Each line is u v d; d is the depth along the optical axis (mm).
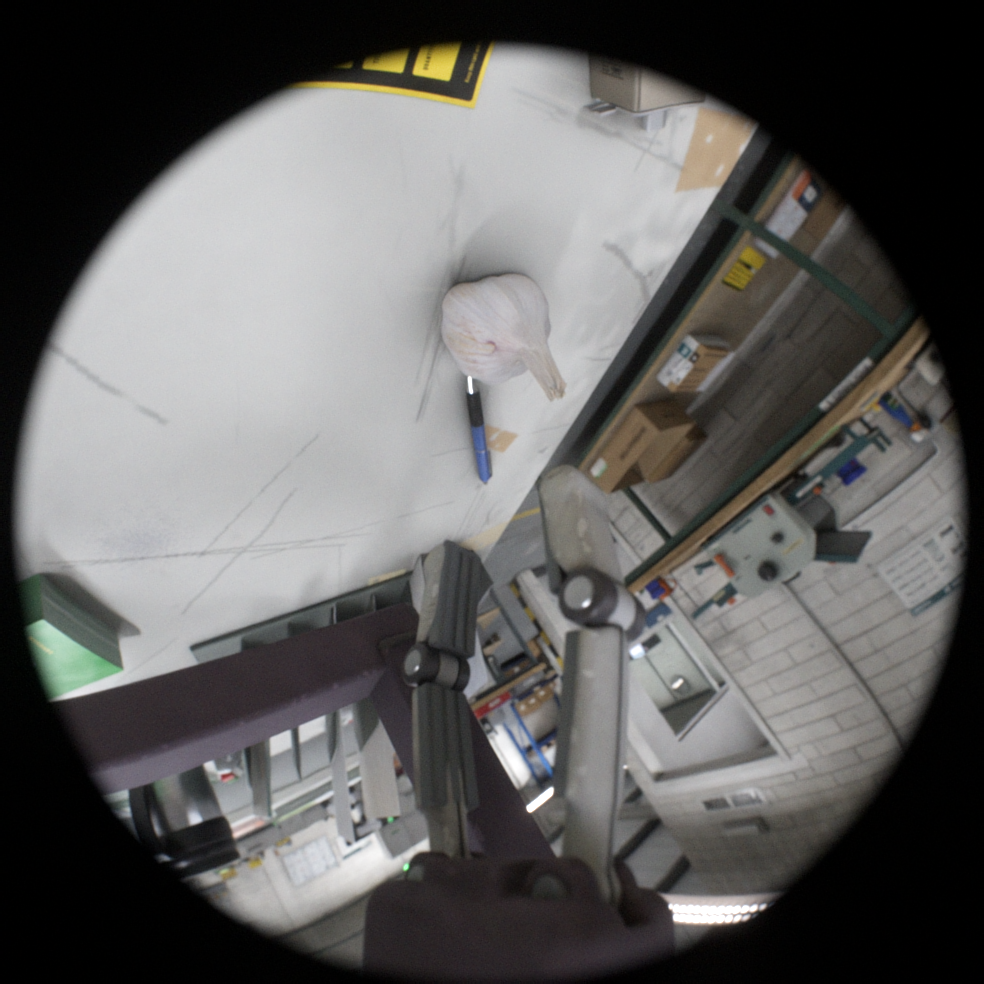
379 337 203
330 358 198
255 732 118
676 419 1845
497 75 128
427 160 146
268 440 216
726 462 2177
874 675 1773
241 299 152
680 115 174
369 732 457
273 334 172
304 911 6449
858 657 1825
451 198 164
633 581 1988
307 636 137
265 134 111
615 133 171
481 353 193
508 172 166
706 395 2173
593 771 67
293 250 149
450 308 185
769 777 2338
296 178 128
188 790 324
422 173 149
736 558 1616
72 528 183
